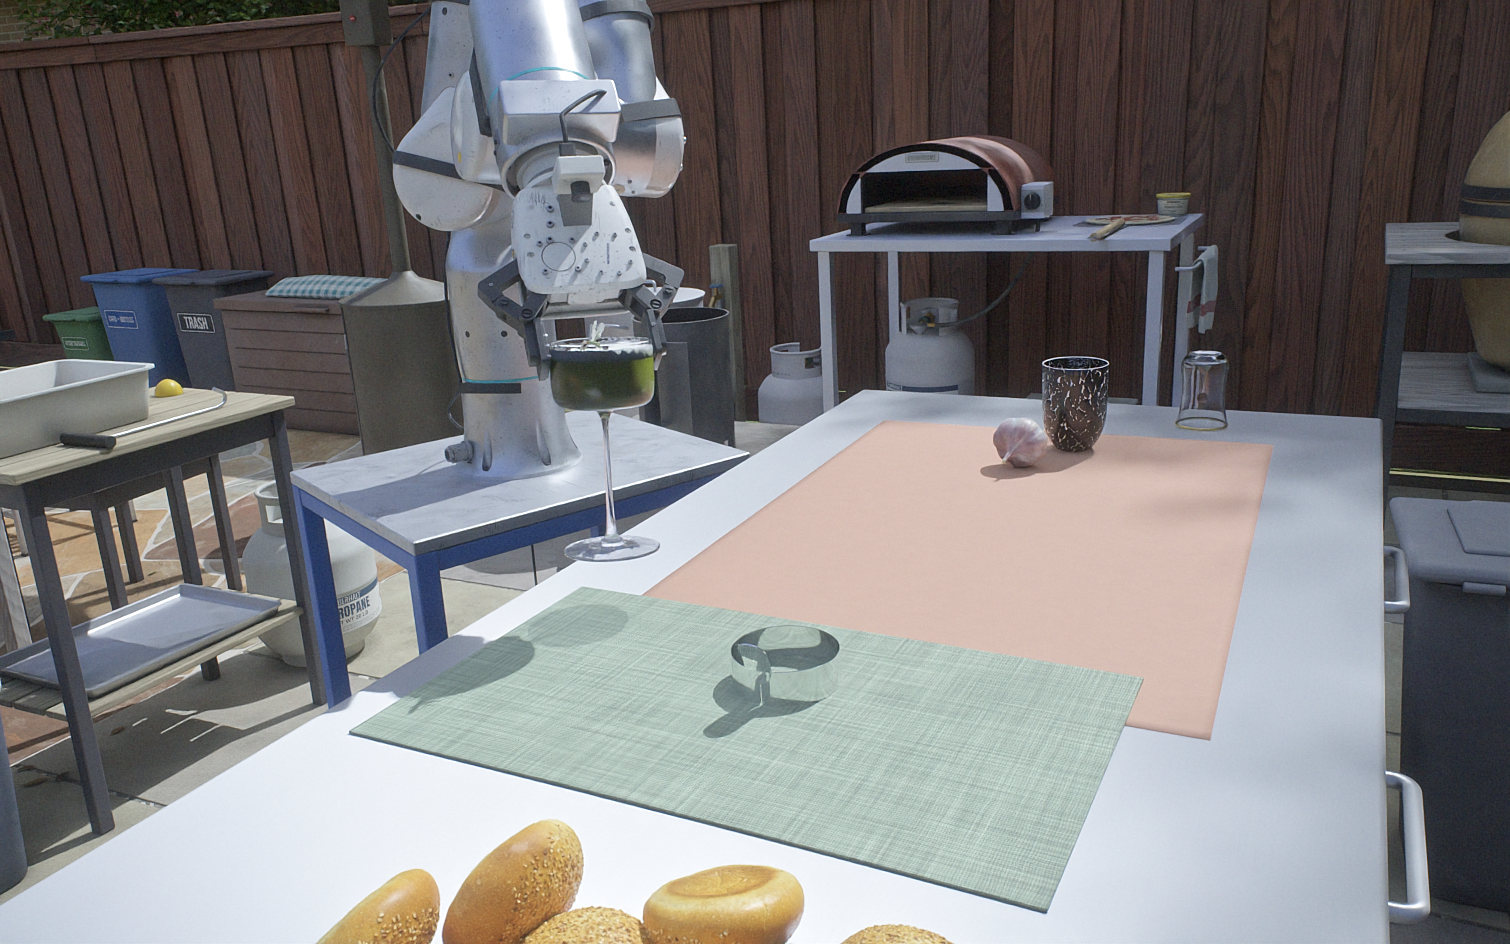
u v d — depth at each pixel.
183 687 2.956
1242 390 4.294
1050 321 4.533
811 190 4.807
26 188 7.023
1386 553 1.279
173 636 2.624
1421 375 3.427
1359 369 4.090
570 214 0.952
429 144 1.300
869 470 1.321
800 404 4.343
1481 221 3.146
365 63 3.855
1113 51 4.164
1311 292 4.090
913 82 4.505
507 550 1.324
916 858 0.632
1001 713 0.776
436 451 1.604
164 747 2.669
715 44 4.841
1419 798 0.835
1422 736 1.901
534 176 0.978
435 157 1.303
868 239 3.723
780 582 1.017
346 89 5.765
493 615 0.982
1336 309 4.087
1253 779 0.693
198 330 5.941
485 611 3.309
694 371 2.273
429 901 0.545
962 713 0.778
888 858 0.633
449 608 3.344
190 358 6.037
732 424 2.370
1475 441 3.990
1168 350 4.351
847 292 4.858
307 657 2.788
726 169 4.971
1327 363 4.145
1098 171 4.292
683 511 1.217
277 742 0.796
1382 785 0.684
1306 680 0.805
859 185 3.757
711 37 4.841
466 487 1.434
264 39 5.863
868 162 3.724
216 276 5.854
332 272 6.137
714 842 0.658
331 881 0.645
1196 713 0.768
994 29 4.338
